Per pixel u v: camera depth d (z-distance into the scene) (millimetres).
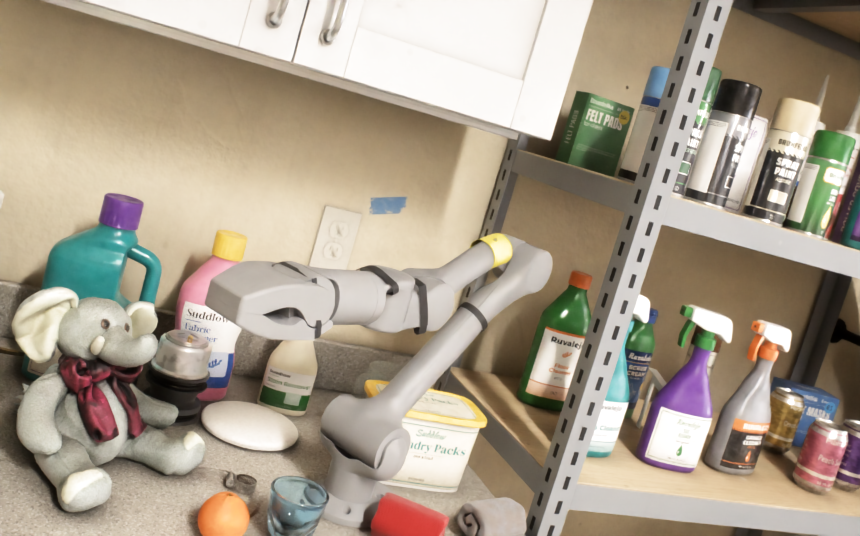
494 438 1361
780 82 1742
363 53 1113
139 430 1035
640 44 1616
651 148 1154
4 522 856
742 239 1210
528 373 1496
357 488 1072
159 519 947
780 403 1634
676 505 1266
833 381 1956
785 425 1628
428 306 1059
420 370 1129
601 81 1603
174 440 1057
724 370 1840
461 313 1186
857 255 1290
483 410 1415
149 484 1016
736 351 1841
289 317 896
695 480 1351
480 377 1581
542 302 1653
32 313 982
